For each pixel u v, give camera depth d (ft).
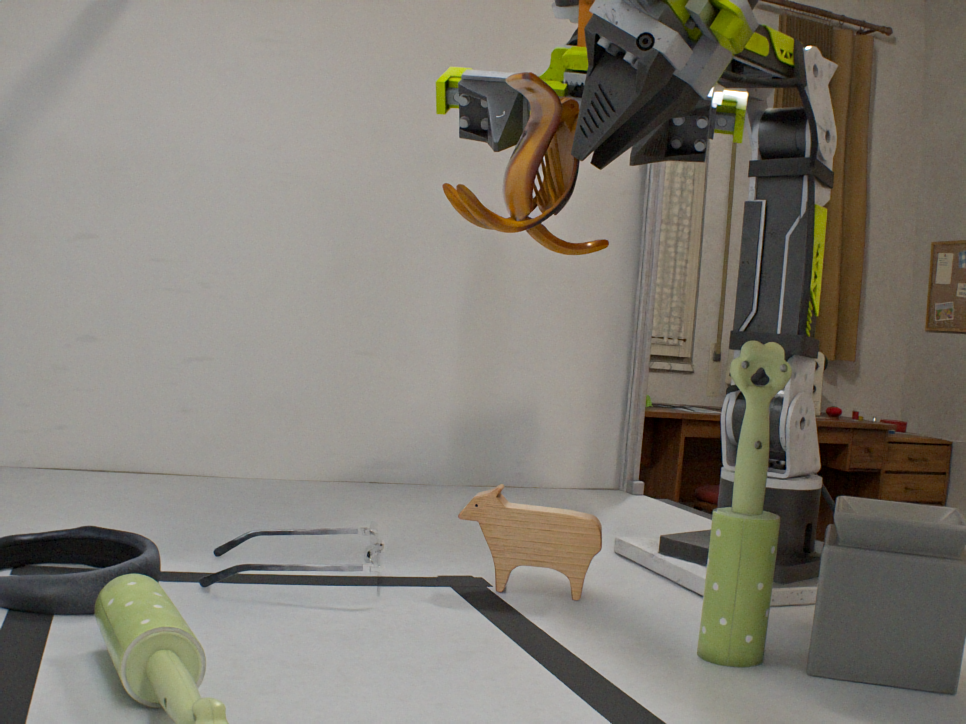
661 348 13.939
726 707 1.918
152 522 3.144
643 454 13.029
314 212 4.208
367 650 2.110
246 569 2.434
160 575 2.526
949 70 14.619
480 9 4.389
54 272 3.882
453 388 4.446
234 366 4.137
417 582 2.719
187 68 4.014
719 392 14.355
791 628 2.521
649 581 2.945
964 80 14.302
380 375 4.358
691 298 14.035
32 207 3.828
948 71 14.640
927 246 15.011
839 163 14.167
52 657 1.843
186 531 3.069
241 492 3.832
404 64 4.307
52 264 3.876
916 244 15.255
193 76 4.023
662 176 4.643
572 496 4.438
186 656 1.682
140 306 4.022
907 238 15.235
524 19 4.470
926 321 14.871
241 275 4.125
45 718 1.557
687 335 14.049
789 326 2.927
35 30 3.783
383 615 2.382
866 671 2.093
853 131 14.359
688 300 14.023
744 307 3.022
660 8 1.401
